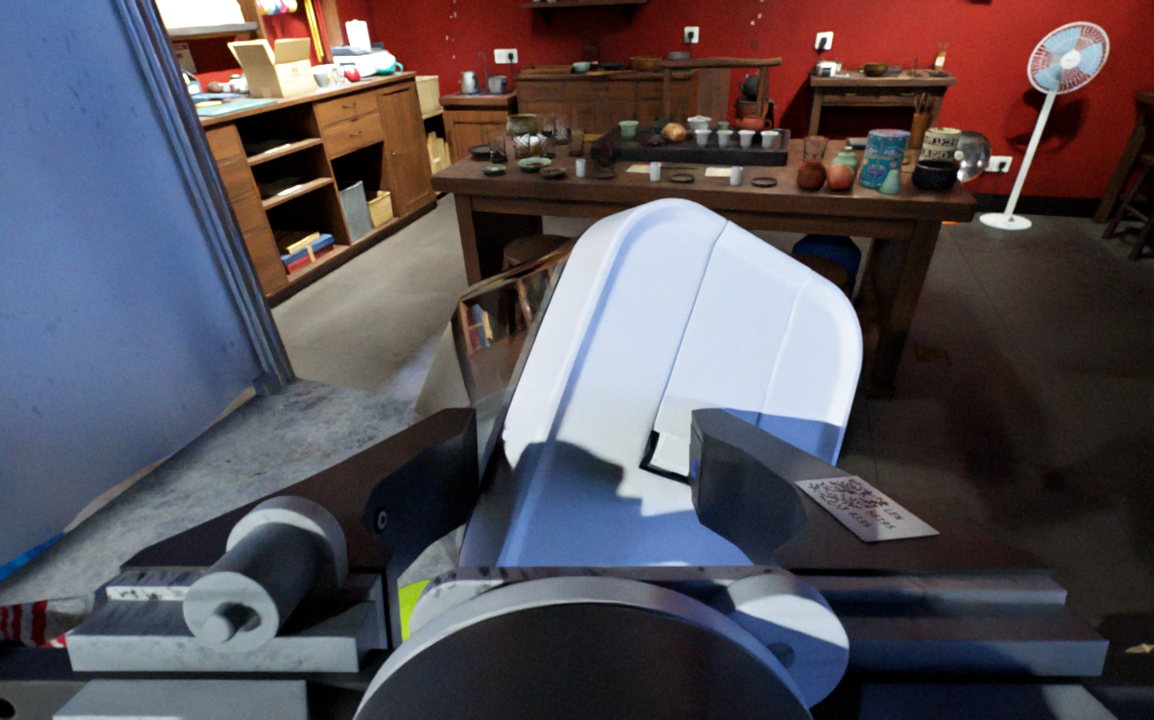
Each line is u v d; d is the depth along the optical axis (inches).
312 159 122.19
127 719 2.82
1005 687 2.99
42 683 3.06
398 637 3.76
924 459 70.15
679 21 141.83
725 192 72.06
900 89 122.27
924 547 3.71
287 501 3.33
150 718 2.82
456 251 135.22
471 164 89.48
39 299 25.59
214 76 123.10
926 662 3.07
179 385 32.06
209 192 30.67
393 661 2.43
